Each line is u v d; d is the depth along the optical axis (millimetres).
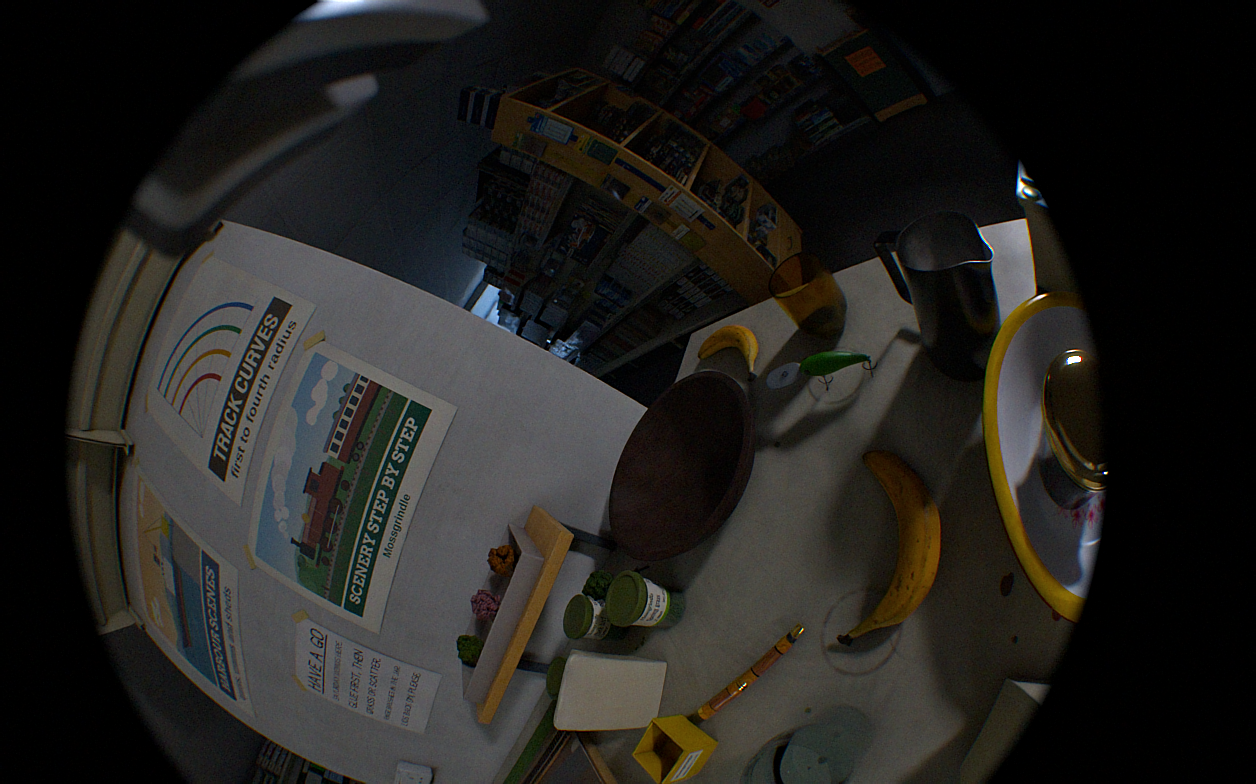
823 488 223
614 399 527
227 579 246
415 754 366
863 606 142
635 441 473
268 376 301
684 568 345
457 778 393
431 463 417
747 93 1083
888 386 181
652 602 289
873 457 170
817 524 215
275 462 313
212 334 227
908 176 444
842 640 140
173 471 186
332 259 332
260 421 298
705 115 1553
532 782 290
